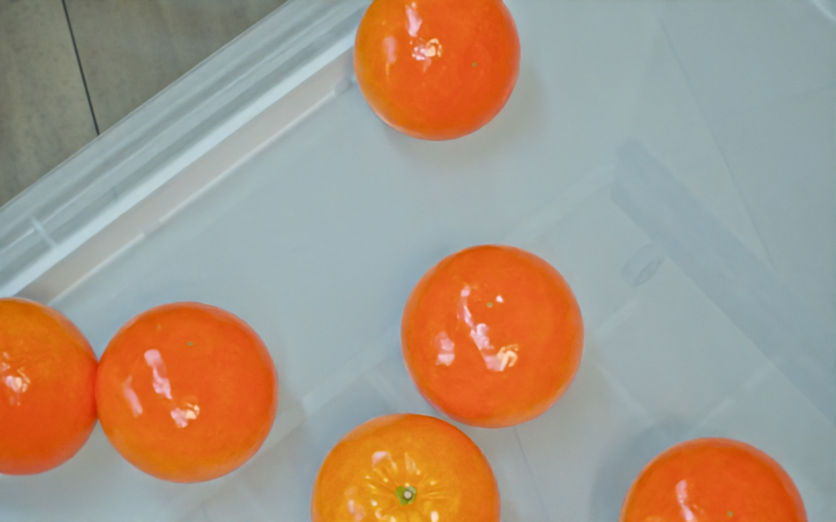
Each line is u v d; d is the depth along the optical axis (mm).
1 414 576
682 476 562
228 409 580
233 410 581
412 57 630
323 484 574
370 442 571
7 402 574
